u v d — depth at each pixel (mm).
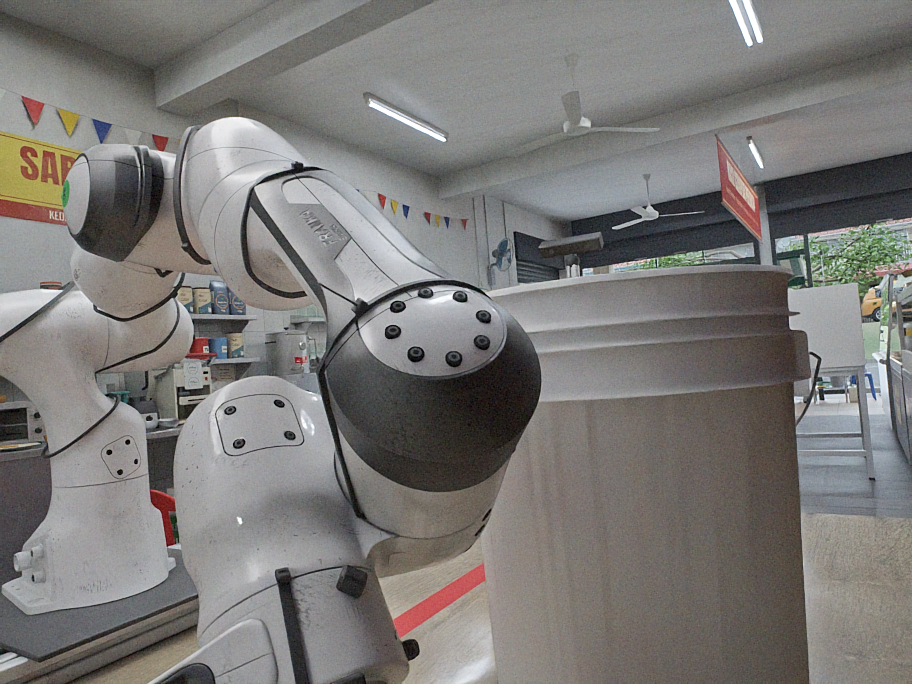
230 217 426
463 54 4576
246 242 403
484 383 261
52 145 3813
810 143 7337
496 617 537
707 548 437
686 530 436
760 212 9139
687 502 436
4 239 3554
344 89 4988
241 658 252
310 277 322
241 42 3920
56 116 3851
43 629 679
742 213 6805
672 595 437
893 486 4486
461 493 295
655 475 437
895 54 5037
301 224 350
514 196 8663
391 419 257
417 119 5648
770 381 455
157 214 535
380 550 325
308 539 294
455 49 4494
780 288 482
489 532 531
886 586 729
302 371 4725
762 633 448
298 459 321
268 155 473
